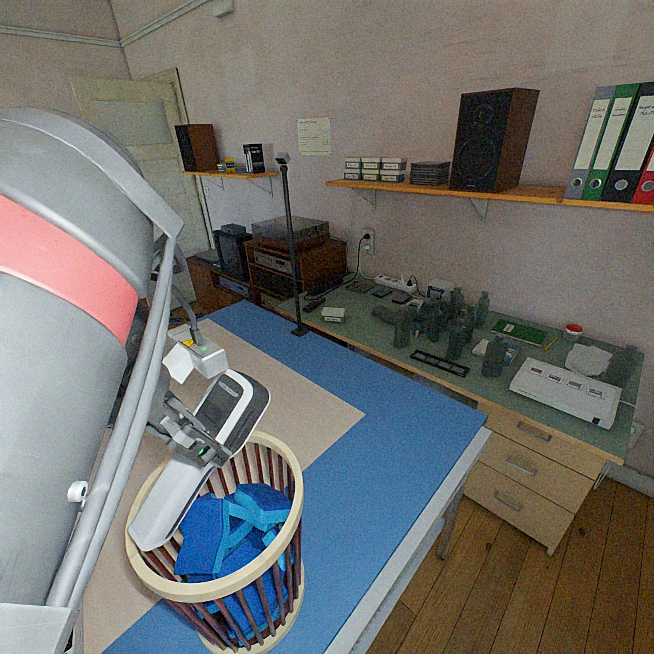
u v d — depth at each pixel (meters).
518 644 1.167
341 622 0.593
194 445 0.320
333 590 0.635
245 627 0.498
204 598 0.393
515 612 1.244
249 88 2.351
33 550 0.088
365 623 0.593
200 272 3.047
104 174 0.148
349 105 1.881
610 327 1.454
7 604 0.076
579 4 1.147
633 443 1.560
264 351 1.352
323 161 2.162
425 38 1.499
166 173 3.128
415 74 1.585
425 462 0.870
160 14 2.696
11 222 0.109
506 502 1.424
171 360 0.346
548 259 1.513
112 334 0.127
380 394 1.102
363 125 1.871
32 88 2.934
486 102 1.196
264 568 0.418
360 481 0.831
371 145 1.886
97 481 0.103
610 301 1.418
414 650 1.165
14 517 0.084
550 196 1.195
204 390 1.153
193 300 3.724
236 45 2.276
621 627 1.195
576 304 1.508
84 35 3.068
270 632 0.556
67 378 0.104
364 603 0.618
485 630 1.203
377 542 0.706
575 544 1.436
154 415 0.311
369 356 1.937
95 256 0.130
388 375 1.186
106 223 0.136
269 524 0.576
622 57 1.128
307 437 0.955
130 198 0.158
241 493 0.593
